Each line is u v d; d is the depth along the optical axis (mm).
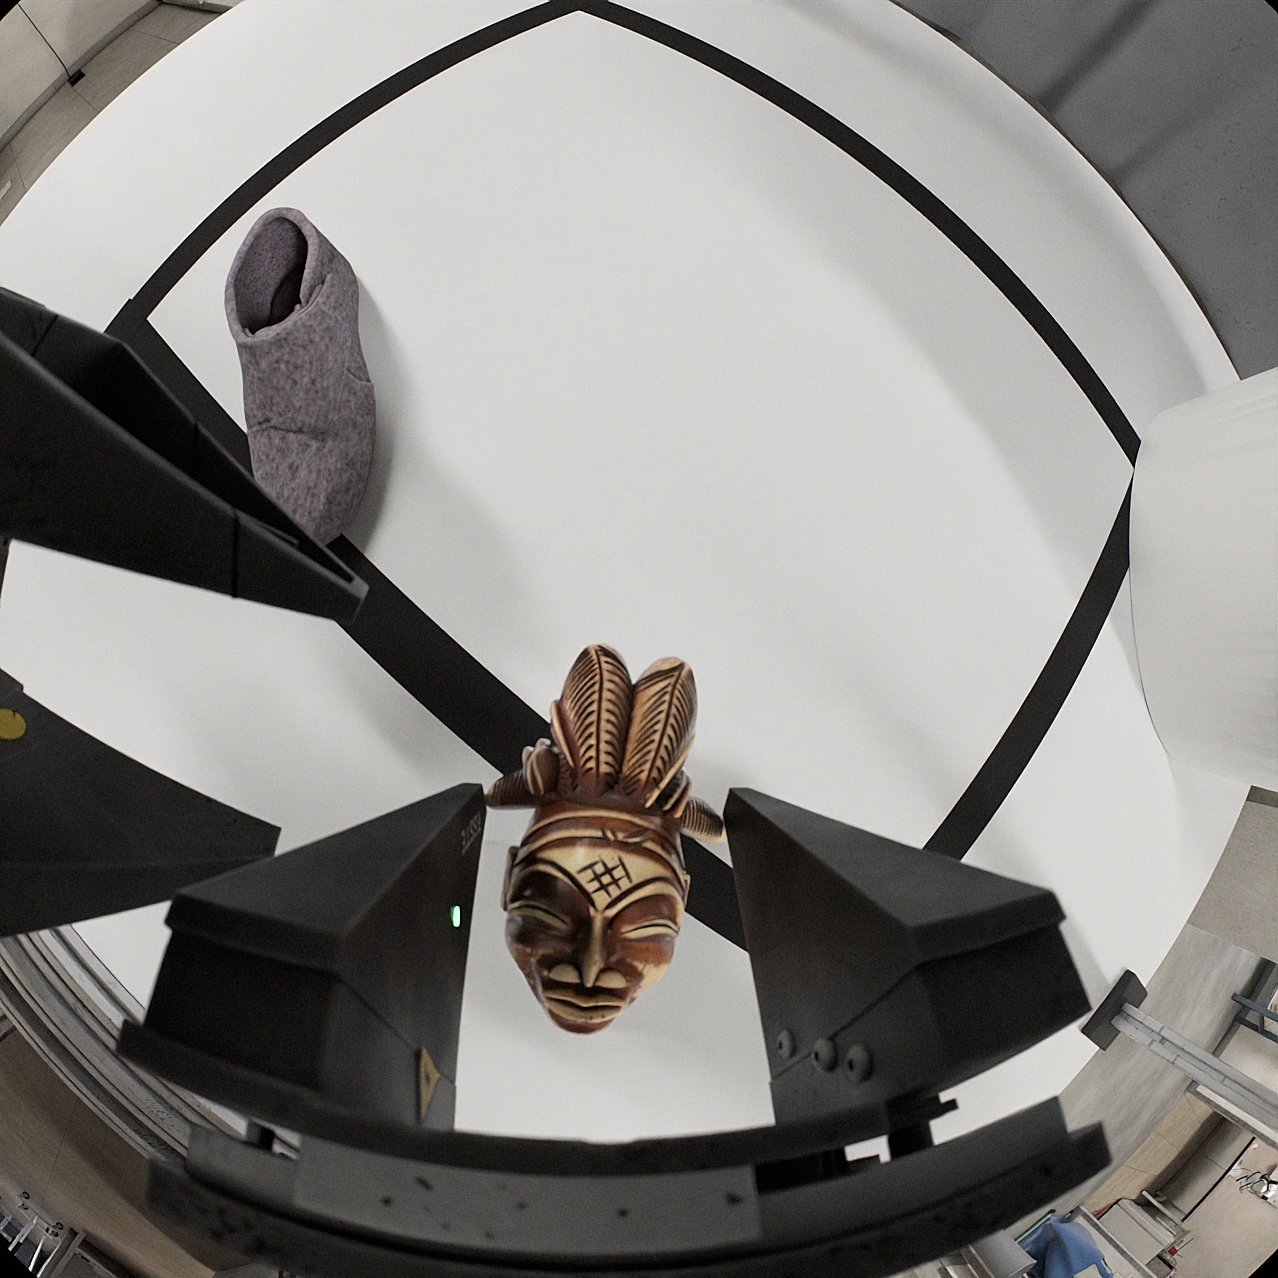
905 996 53
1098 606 249
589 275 214
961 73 246
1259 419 151
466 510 209
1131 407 257
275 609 199
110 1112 146
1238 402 171
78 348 51
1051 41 182
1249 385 167
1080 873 253
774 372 224
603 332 215
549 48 207
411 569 207
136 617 189
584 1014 115
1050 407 245
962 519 236
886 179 233
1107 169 261
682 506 219
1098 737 251
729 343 221
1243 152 120
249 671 198
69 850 54
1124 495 254
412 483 206
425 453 207
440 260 205
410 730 207
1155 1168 1688
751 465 223
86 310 175
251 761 198
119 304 180
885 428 231
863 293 230
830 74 230
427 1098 65
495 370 210
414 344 205
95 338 54
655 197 217
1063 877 251
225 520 62
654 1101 221
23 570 175
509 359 210
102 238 172
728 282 221
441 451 208
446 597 209
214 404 193
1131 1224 1246
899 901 63
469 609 210
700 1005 223
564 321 213
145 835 71
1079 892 254
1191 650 209
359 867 70
